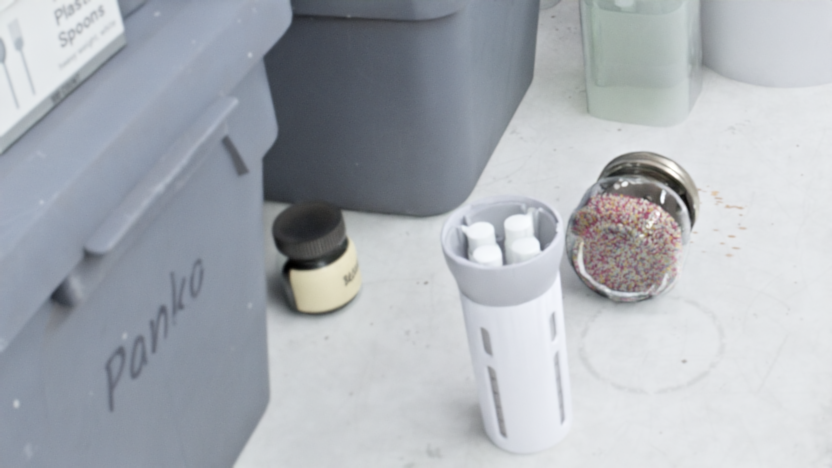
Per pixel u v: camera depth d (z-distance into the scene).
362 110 0.914
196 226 0.639
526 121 1.111
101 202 0.510
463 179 0.971
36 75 0.546
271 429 0.778
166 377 0.627
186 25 0.611
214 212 0.659
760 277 0.910
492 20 0.964
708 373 0.822
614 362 0.833
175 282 0.623
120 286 0.565
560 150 1.068
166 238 0.607
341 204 0.983
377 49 0.874
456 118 0.926
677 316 0.874
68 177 0.490
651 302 0.888
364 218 0.986
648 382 0.815
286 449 0.762
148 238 0.587
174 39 0.598
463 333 0.862
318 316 0.879
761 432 0.772
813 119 1.100
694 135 1.083
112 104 0.543
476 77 0.946
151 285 0.597
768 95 1.139
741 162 1.044
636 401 0.800
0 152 0.524
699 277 0.912
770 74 1.143
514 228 0.718
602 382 0.816
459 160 0.954
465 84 0.920
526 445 0.755
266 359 0.767
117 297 0.563
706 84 1.160
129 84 0.559
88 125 0.527
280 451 0.761
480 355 0.725
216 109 0.594
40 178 0.490
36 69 0.546
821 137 1.074
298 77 0.905
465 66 0.911
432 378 0.822
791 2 1.097
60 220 0.480
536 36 1.134
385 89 0.896
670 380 0.817
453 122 0.926
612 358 0.837
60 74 0.564
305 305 0.865
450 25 0.870
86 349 0.539
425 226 0.975
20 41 0.533
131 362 0.585
